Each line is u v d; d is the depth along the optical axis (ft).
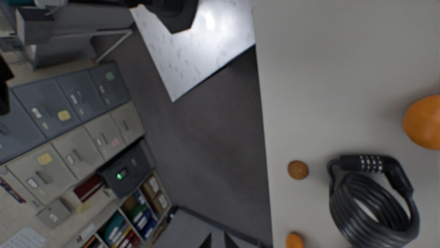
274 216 1.407
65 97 4.541
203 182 6.550
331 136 0.830
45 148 4.141
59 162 4.419
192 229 7.529
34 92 3.932
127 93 6.410
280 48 0.770
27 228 4.818
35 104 3.953
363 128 0.731
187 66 1.528
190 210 8.844
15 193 3.876
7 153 3.517
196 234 7.248
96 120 5.343
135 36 4.678
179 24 1.323
